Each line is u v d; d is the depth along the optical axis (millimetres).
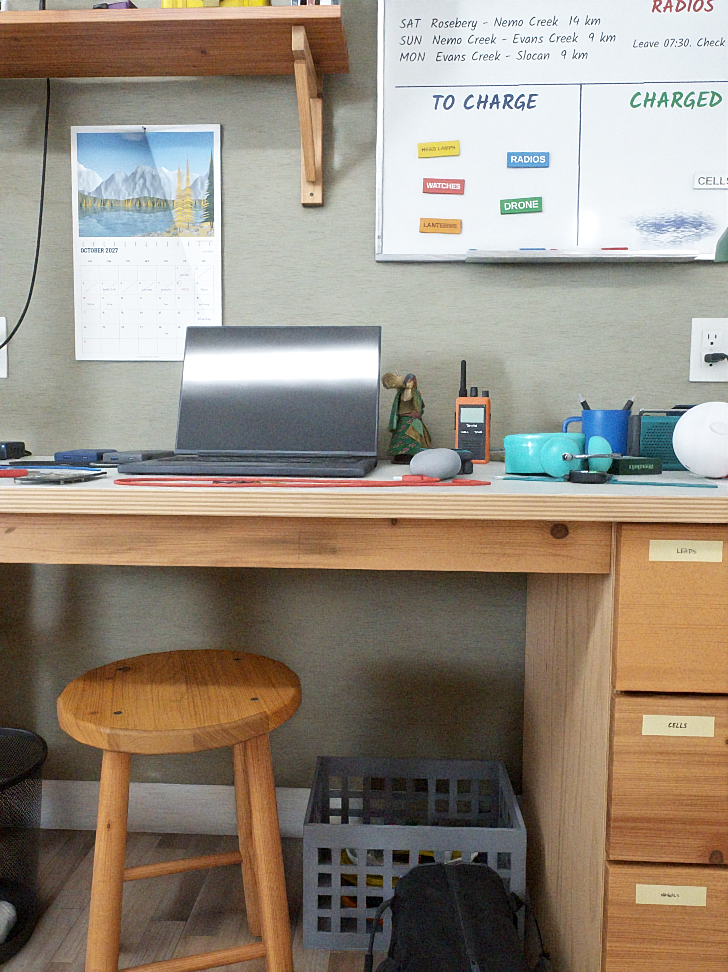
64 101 1400
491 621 1438
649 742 809
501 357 1397
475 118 1354
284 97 1380
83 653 1484
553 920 1099
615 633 806
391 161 1368
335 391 1185
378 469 1114
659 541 791
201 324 1414
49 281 1429
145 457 1214
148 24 1179
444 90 1353
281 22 1170
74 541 848
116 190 1403
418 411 1236
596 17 1330
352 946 1165
